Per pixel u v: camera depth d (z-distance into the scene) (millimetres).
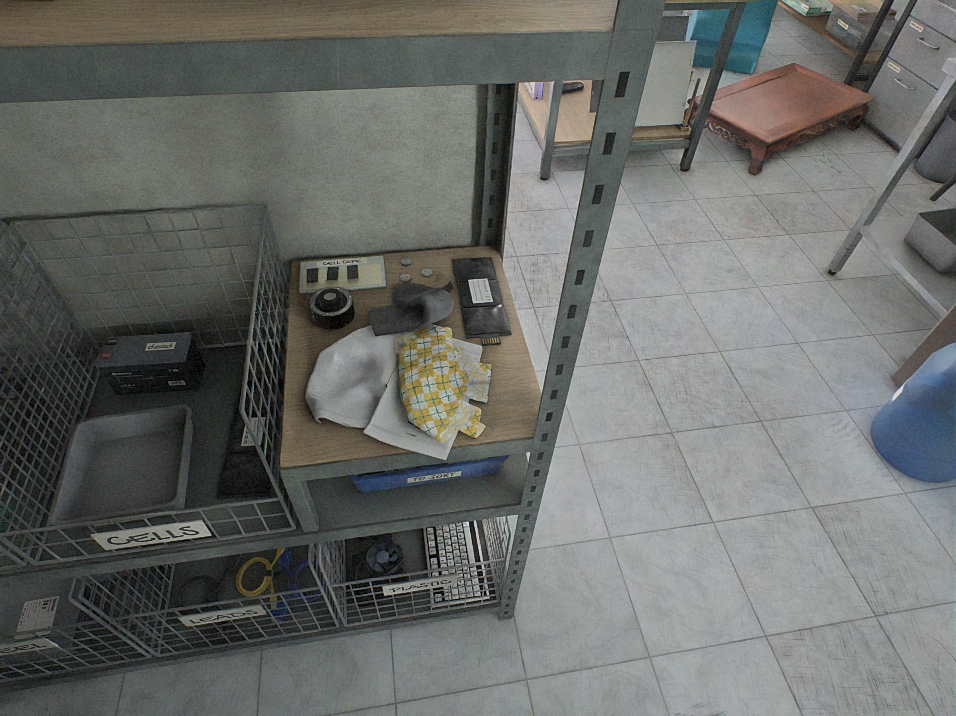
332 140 938
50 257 1010
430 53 422
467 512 974
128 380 1076
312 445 815
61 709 1280
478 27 426
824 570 1547
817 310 2216
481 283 1032
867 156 2997
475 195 1060
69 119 849
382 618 1327
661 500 1666
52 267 1026
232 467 1001
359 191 1015
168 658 1264
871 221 2159
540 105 2874
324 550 1103
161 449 1027
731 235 2510
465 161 1006
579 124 2761
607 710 1316
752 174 2840
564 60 442
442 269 1072
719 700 1337
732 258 2406
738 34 3466
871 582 1530
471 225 1108
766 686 1359
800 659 1400
